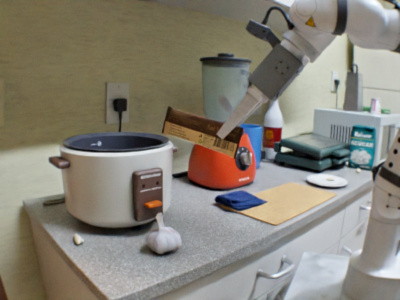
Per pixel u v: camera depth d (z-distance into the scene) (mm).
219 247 626
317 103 1796
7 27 705
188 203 863
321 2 500
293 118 1643
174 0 973
